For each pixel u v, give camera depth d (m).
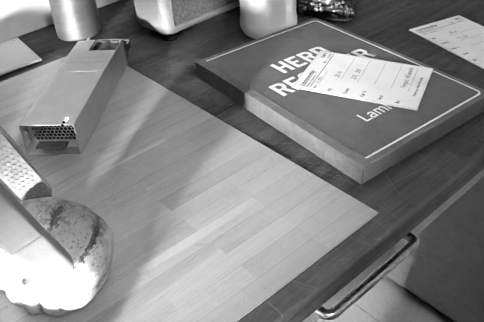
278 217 0.519
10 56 0.828
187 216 0.528
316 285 0.453
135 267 0.479
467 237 1.106
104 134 0.649
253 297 0.446
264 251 0.486
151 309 0.442
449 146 0.592
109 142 0.635
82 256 0.404
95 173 0.590
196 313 0.437
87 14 0.854
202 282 0.462
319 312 0.516
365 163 0.541
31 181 0.441
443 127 0.599
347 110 0.619
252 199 0.542
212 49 0.814
